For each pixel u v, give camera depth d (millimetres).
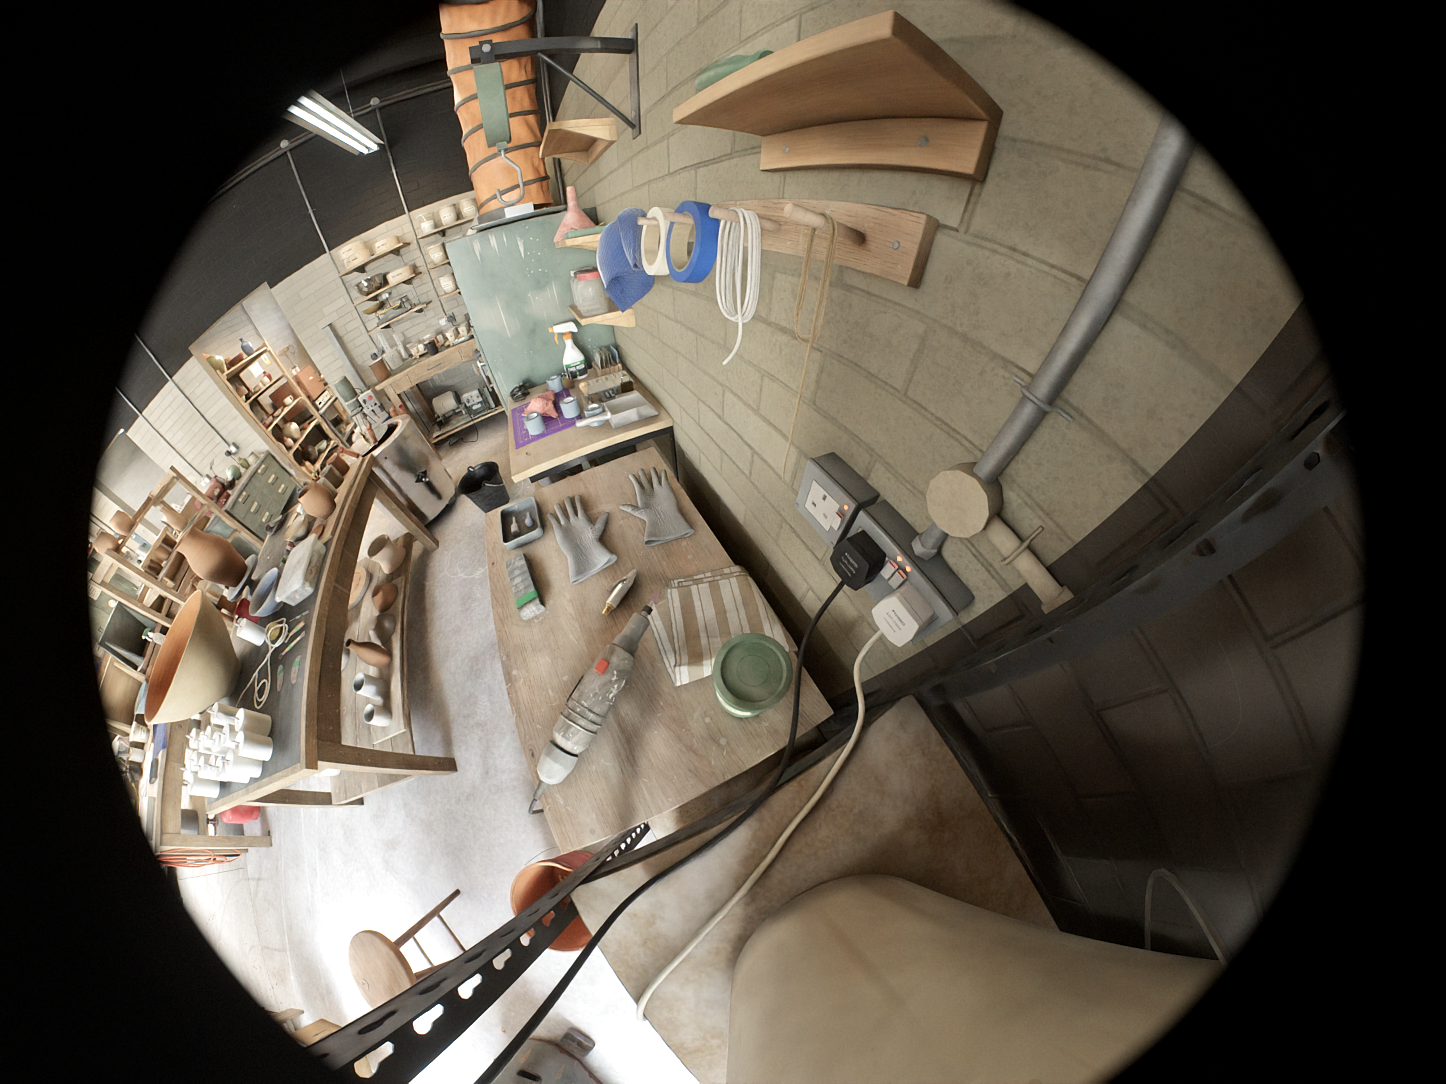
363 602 1190
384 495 1182
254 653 448
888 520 308
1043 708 212
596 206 604
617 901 201
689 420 744
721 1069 94
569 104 355
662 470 774
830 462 354
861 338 252
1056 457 150
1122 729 135
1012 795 261
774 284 302
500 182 450
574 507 717
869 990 71
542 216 553
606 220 597
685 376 649
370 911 497
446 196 921
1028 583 188
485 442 2269
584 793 404
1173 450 76
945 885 201
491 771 1029
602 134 310
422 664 1243
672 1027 124
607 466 800
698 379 601
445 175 791
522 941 642
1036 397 131
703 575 626
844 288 233
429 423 2221
